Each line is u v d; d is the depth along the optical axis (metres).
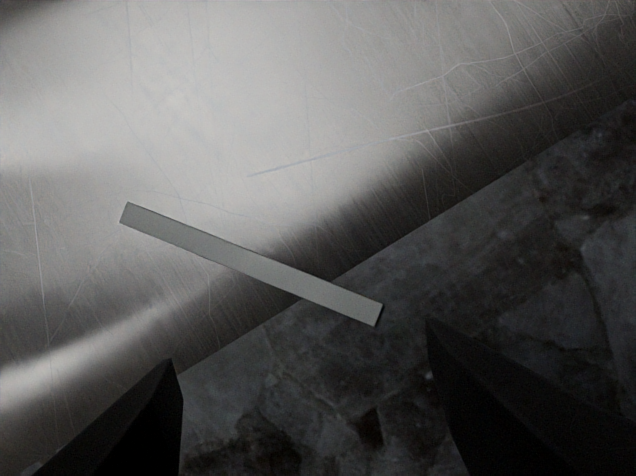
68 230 0.143
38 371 0.144
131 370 0.141
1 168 0.145
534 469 0.068
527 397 0.073
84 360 0.143
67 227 0.143
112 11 0.143
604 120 0.129
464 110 0.133
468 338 0.093
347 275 0.135
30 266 0.144
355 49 0.136
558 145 0.130
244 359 0.137
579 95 0.131
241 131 0.139
